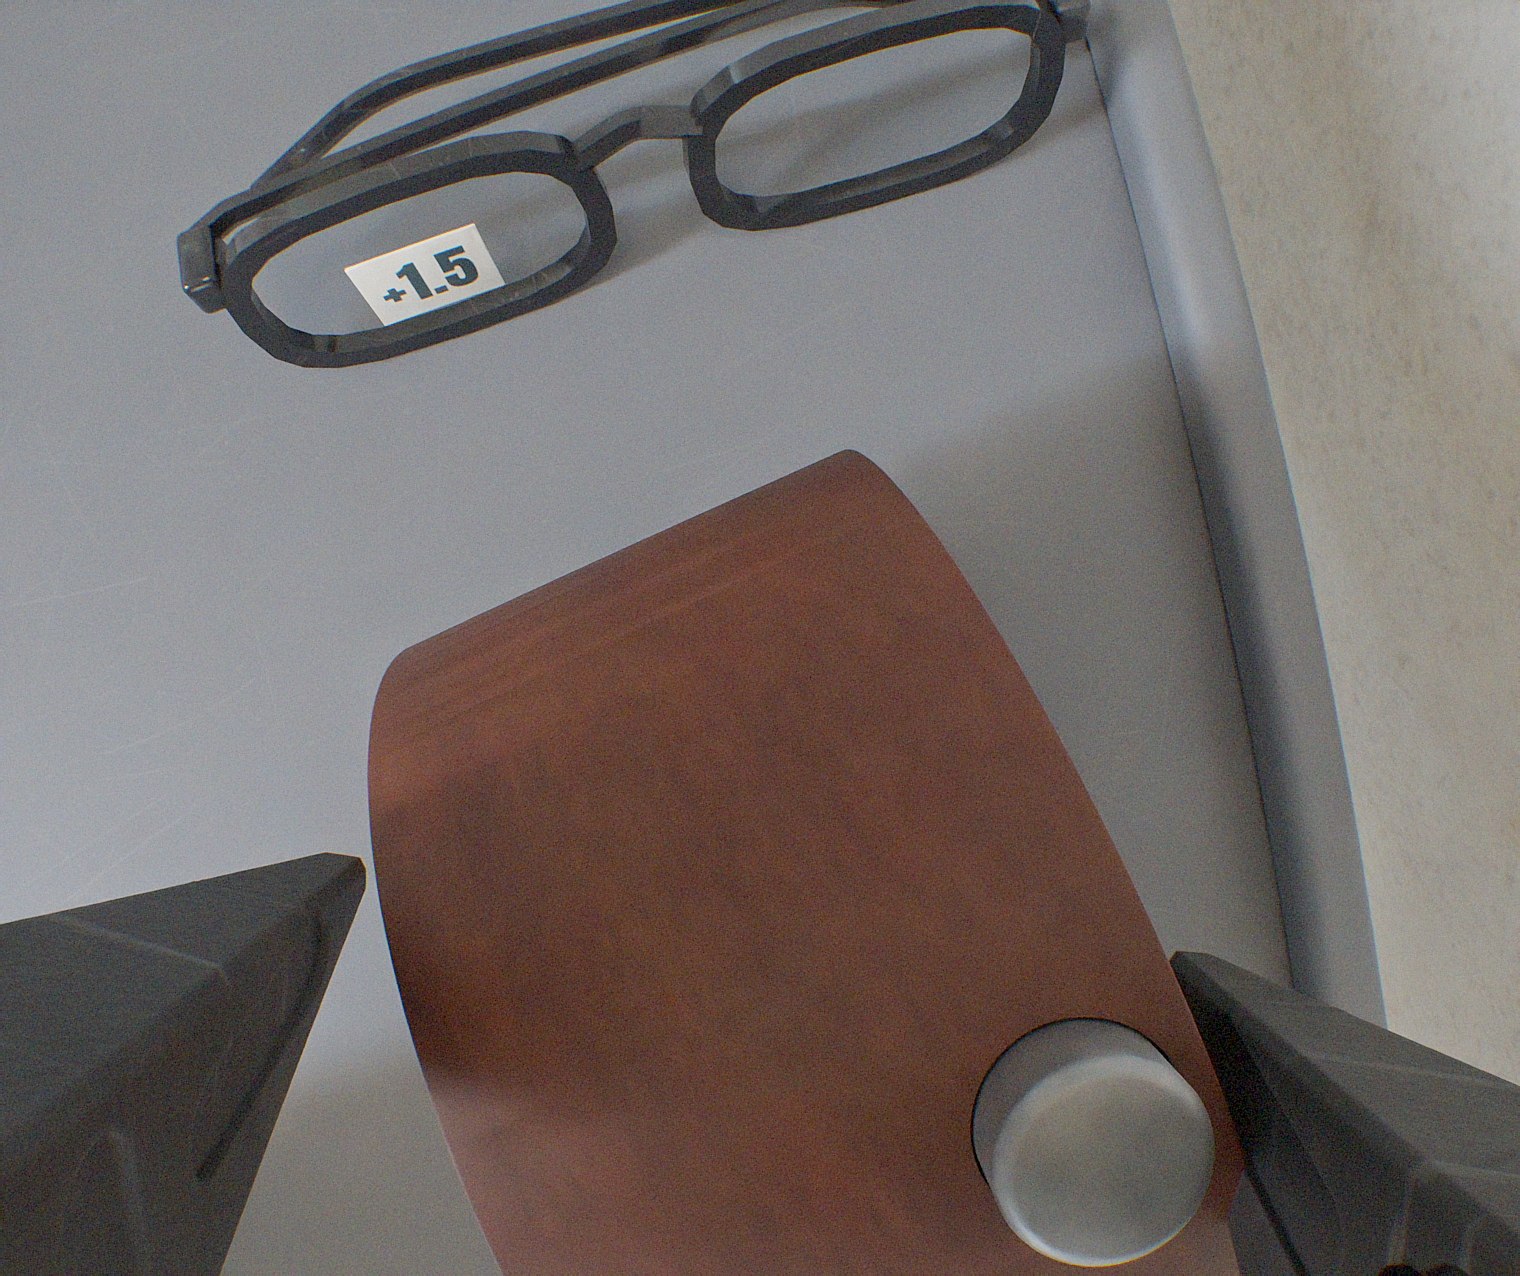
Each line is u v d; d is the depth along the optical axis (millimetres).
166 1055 61
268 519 190
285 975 82
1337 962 179
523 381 189
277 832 192
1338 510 430
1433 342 339
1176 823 192
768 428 189
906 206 188
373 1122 194
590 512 190
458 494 190
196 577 190
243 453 189
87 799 191
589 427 189
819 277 188
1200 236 174
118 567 190
